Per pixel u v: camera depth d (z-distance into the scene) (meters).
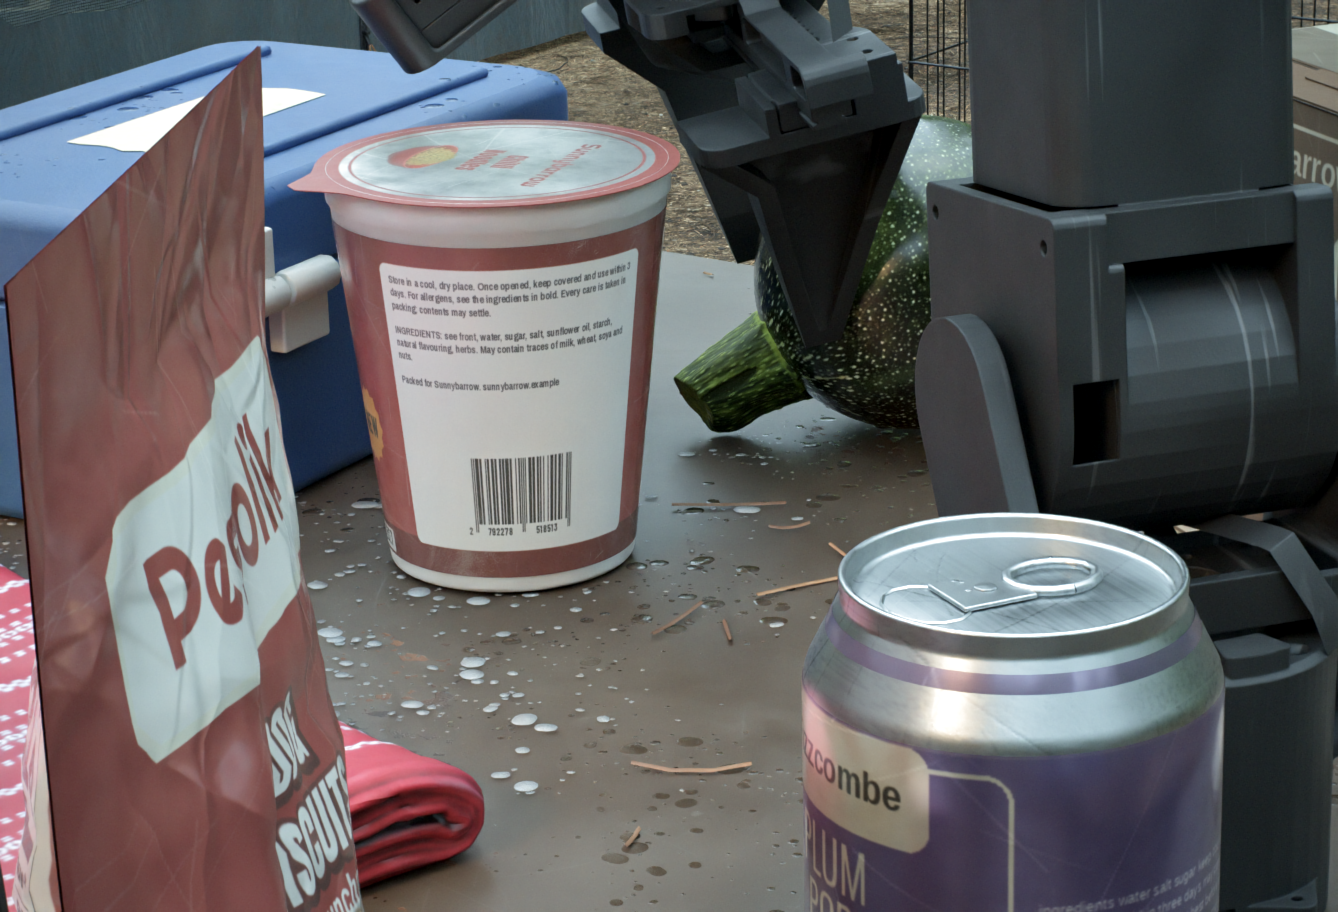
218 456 0.488
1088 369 0.645
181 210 0.491
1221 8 0.646
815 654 0.532
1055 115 0.644
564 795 0.749
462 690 0.808
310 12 5.731
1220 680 0.527
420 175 0.849
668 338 1.081
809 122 0.861
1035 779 0.506
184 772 0.463
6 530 0.922
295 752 0.505
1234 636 0.663
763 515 0.920
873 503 0.927
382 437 0.865
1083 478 0.651
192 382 0.487
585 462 0.856
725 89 0.983
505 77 1.032
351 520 0.923
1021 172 0.660
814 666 0.531
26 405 0.417
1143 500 0.661
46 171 0.930
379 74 1.040
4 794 0.727
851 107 0.873
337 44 5.790
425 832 0.707
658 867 0.713
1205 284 0.661
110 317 0.454
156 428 0.467
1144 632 0.513
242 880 0.475
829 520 0.915
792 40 0.873
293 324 0.918
